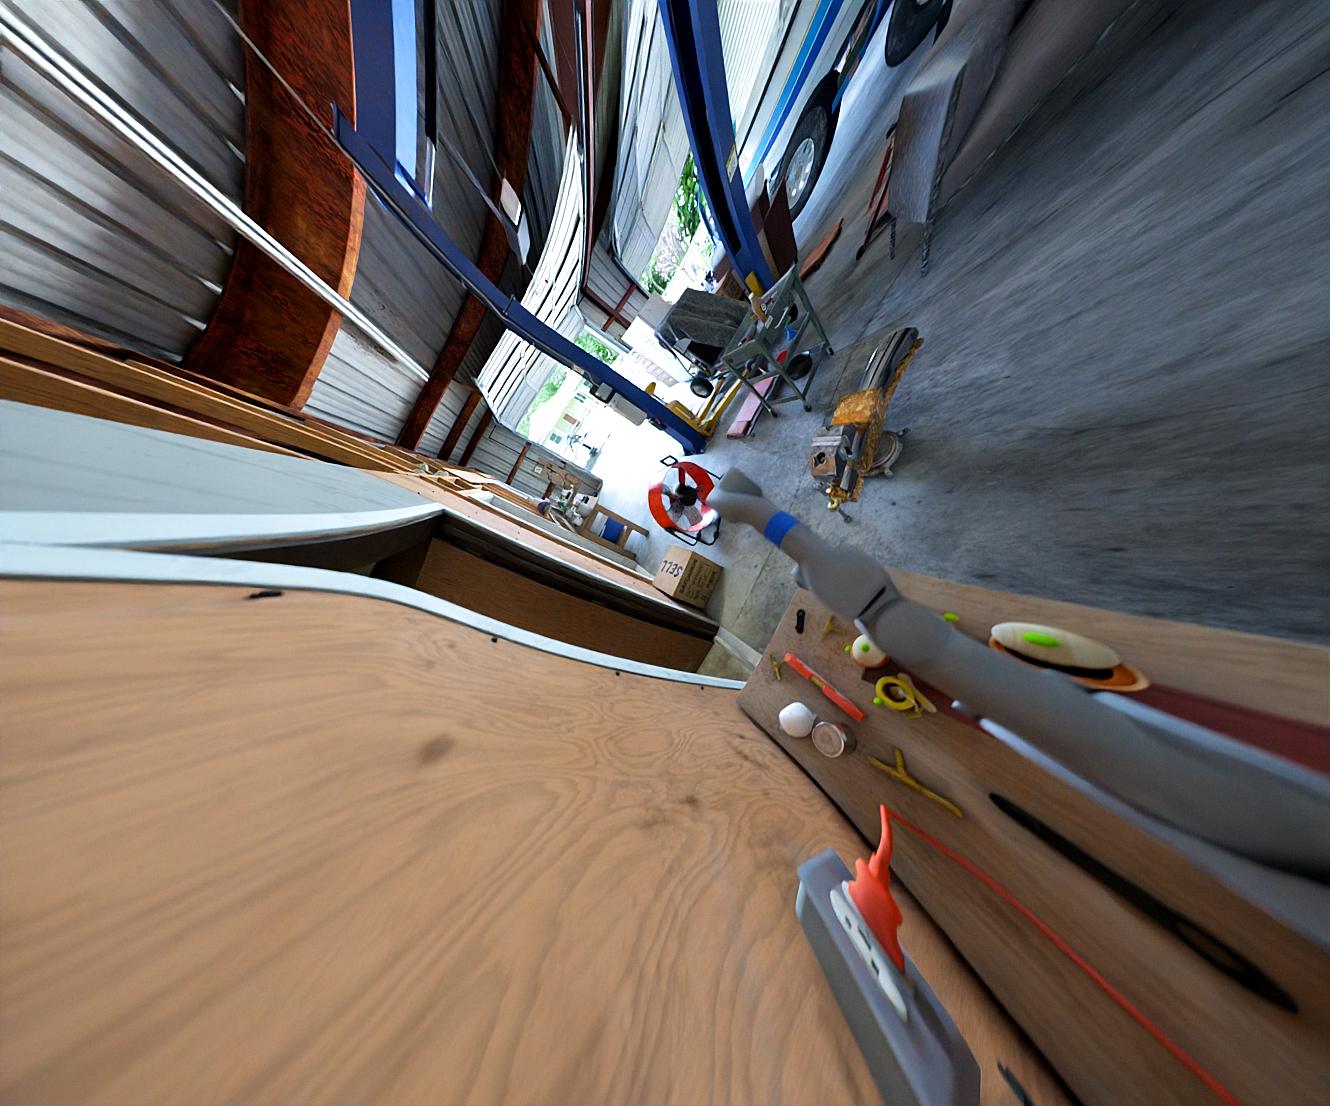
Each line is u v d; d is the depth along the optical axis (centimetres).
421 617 40.3
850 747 41.8
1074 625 37.4
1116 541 87.7
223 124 203.6
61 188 183.1
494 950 18.0
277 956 16.9
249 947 17.0
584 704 44.8
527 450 643.4
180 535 39.3
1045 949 34.7
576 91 383.2
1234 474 86.4
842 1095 23.1
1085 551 89.0
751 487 39.6
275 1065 15.8
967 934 36.9
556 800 25.0
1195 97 137.7
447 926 18.0
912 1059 24.3
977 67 147.1
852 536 148.3
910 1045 24.7
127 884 18.2
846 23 350.0
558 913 19.7
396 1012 16.6
